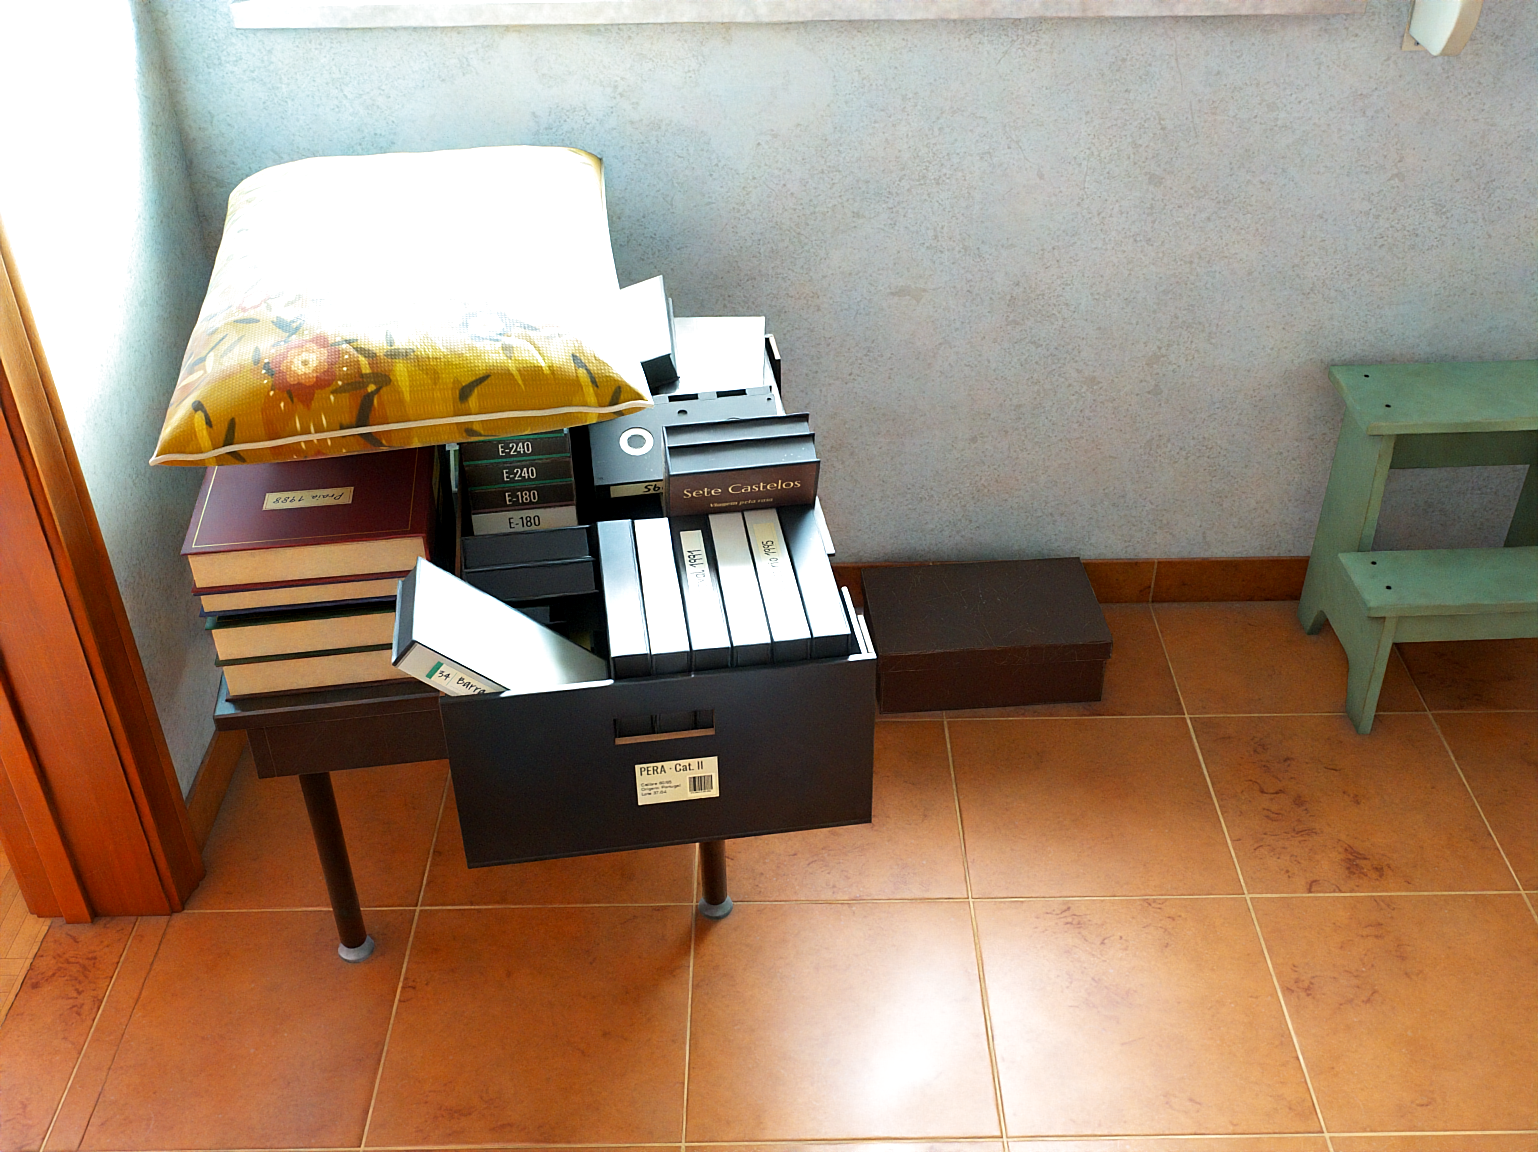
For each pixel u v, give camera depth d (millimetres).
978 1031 1766
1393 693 2231
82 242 1700
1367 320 2147
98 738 1756
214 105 1964
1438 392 2074
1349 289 2120
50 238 1625
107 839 1845
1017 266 2097
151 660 1870
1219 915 1901
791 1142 1655
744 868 1972
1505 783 2080
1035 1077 1716
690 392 1593
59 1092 1715
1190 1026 1769
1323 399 2217
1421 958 1844
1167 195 2042
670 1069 1730
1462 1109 1678
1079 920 1897
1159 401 2216
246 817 2055
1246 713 2200
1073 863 1973
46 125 1620
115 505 1775
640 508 1857
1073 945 1866
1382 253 2091
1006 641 2157
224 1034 1775
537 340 1455
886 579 2277
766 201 2042
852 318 2138
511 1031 1774
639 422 1567
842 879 1955
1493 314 2144
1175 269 2102
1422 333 2159
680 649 1308
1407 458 2192
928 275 2103
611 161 2010
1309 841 1999
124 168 1813
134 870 1874
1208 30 1922
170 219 1949
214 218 2049
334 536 1504
